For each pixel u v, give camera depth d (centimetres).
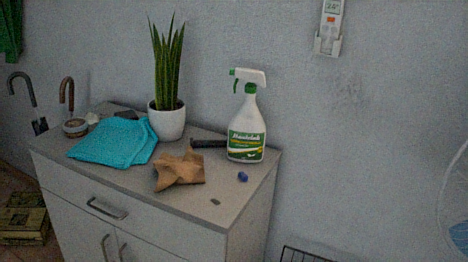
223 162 99.5
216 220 78.3
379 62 85.5
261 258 127.6
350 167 101.8
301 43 92.6
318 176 107.9
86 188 95.7
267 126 108.4
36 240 154.5
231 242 84.5
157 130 104.9
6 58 136.7
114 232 99.1
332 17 83.4
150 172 92.9
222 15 98.9
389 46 82.6
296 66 96.1
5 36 130.7
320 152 104.1
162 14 107.3
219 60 105.8
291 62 96.2
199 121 119.1
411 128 88.7
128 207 89.9
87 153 95.6
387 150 94.4
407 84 84.5
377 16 80.8
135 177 90.4
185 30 106.3
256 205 97.8
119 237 99.0
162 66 97.4
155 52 96.4
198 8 101.2
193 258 87.1
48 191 108.3
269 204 113.9
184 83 115.1
